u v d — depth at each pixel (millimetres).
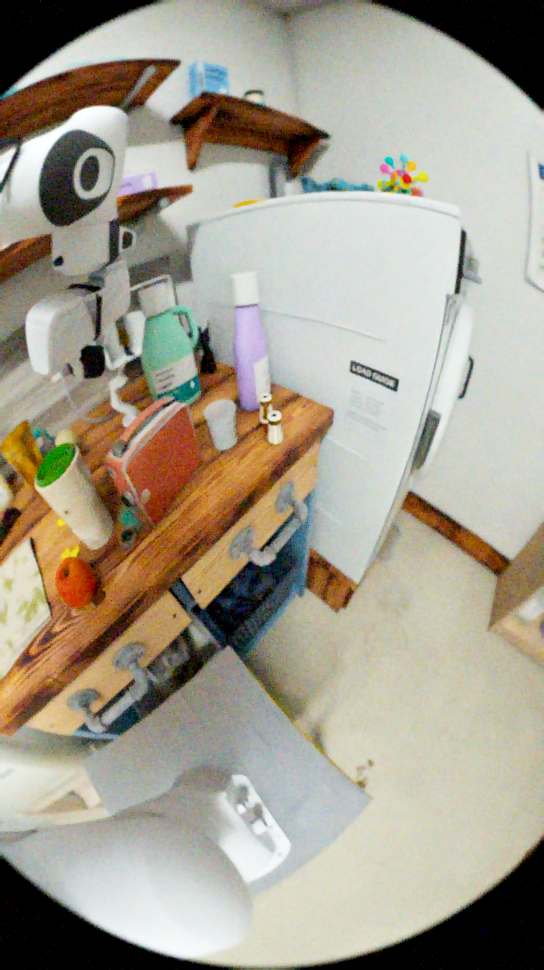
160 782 258
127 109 243
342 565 876
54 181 74
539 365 525
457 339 421
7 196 55
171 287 633
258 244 463
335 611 1095
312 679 923
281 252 440
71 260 178
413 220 244
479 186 354
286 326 543
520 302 486
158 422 340
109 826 50
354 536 745
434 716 704
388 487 559
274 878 135
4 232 80
